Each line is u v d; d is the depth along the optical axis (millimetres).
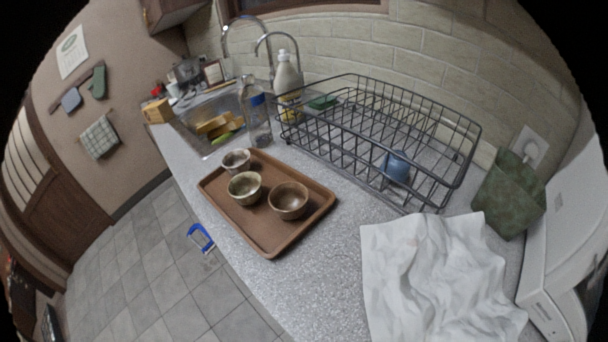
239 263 323
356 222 350
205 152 520
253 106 396
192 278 1250
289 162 456
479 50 219
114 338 954
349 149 469
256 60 811
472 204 338
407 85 442
